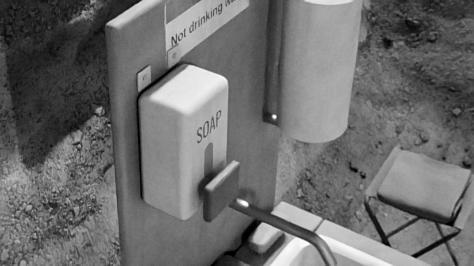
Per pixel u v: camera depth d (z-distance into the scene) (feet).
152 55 3.185
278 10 3.974
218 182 3.270
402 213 8.954
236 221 4.424
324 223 4.677
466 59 9.322
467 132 9.291
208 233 4.177
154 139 3.213
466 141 9.276
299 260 4.514
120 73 3.053
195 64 3.482
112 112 3.167
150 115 3.160
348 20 3.580
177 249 3.945
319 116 3.853
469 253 8.359
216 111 3.229
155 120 3.155
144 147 3.277
